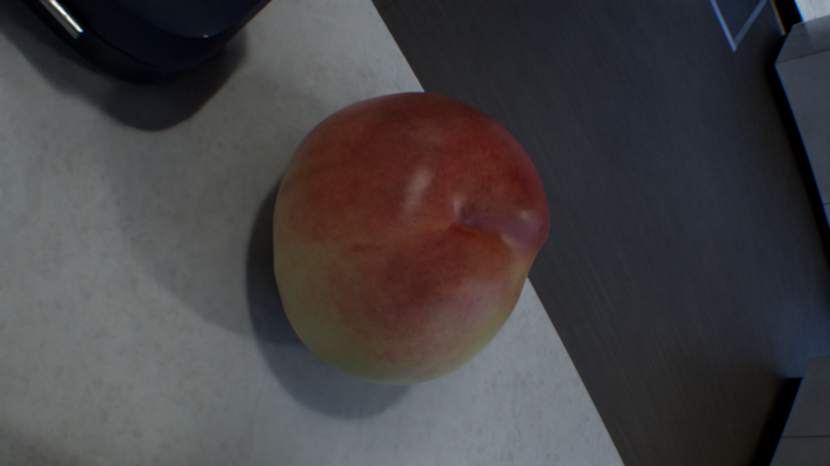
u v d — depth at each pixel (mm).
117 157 194
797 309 2401
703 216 1937
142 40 165
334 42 249
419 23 1318
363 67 256
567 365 306
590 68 1660
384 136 177
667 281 1757
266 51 231
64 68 186
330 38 248
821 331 2592
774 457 1930
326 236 174
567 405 303
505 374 281
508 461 277
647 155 1772
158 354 195
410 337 177
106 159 192
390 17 1274
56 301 178
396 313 173
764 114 2410
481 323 184
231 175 218
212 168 214
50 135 182
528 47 1516
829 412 1927
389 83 263
